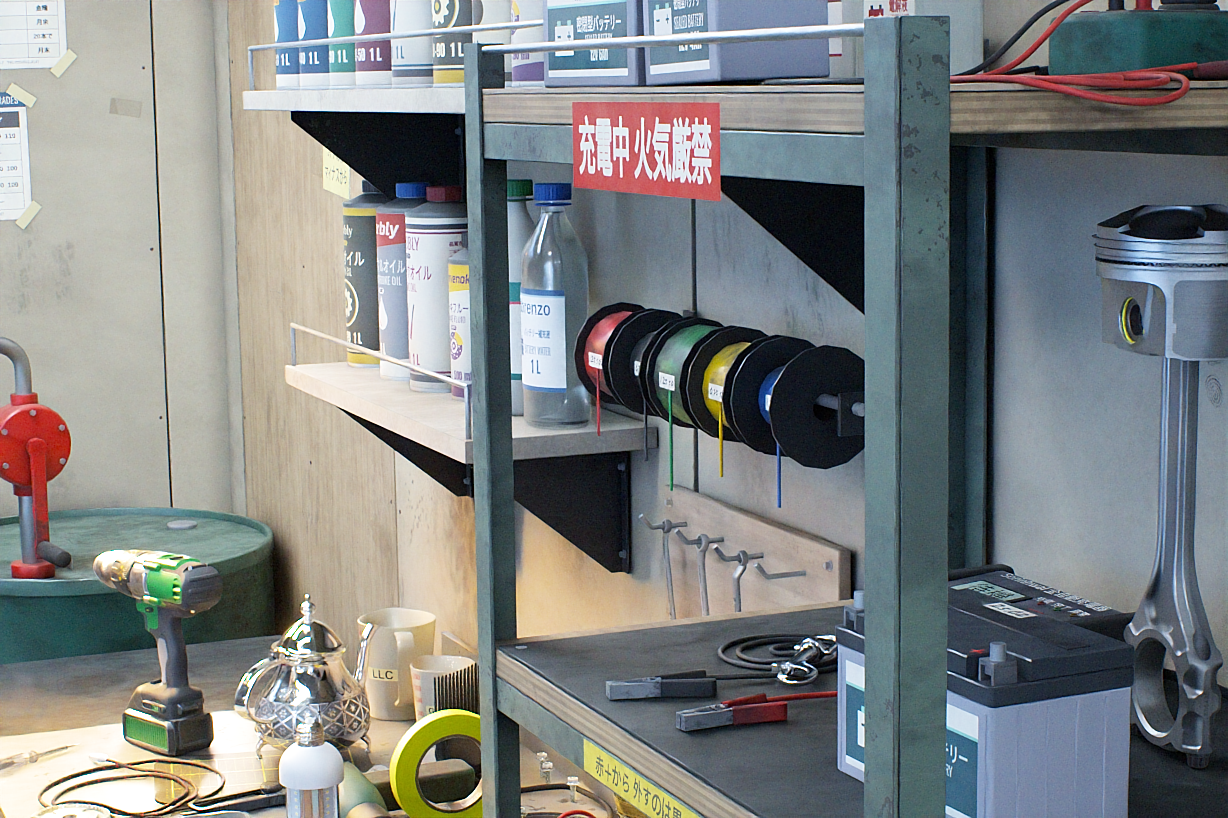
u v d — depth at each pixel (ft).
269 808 7.842
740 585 6.677
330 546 11.079
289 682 8.244
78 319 12.516
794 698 4.470
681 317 6.624
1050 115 3.327
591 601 7.938
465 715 7.521
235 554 11.493
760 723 4.356
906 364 3.275
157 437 12.770
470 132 4.890
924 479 3.311
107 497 12.704
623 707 4.485
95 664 10.423
